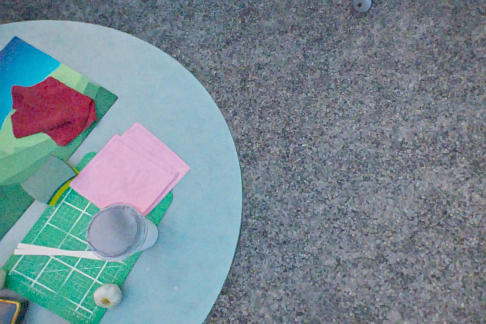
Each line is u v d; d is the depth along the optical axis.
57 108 0.749
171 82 0.791
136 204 0.714
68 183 0.718
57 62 0.801
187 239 0.702
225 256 0.693
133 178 0.728
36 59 0.803
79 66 0.802
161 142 0.753
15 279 0.686
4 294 0.683
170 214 0.715
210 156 0.746
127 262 0.690
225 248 0.696
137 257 0.692
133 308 0.672
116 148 0.748
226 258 0.692
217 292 0.676
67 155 0.746
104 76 0.796
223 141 0.754
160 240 0.702
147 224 0.609
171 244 0.700
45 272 0.688
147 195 0.718
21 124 0.754
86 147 0.754
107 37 0.820
